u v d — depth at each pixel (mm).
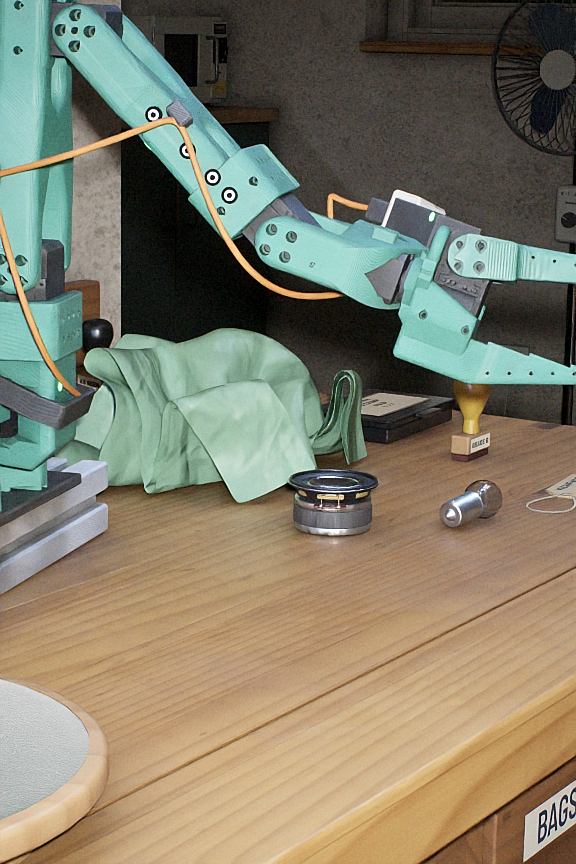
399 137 4681
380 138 4709
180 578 1032
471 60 4547
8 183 935
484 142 4563
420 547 1102
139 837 704
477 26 4682
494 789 829
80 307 990
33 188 934
